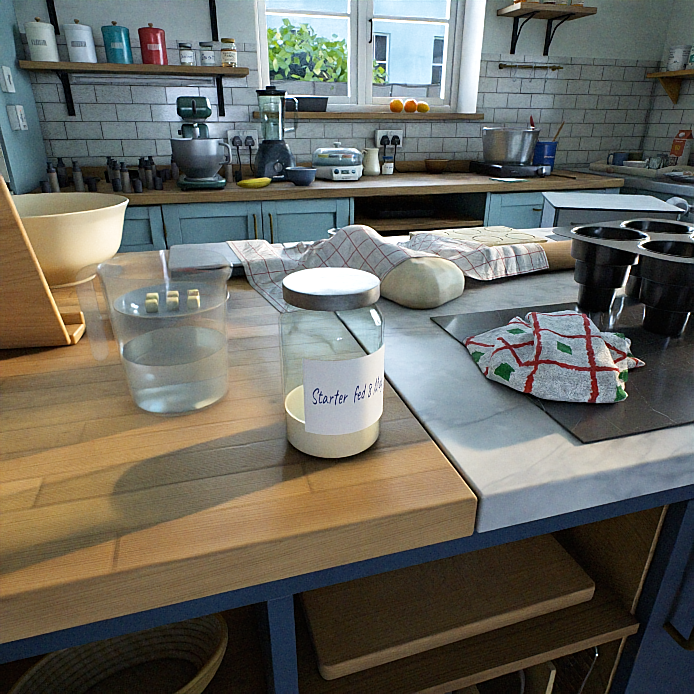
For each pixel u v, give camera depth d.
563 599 0.633
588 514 0.504
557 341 0.572
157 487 0.419
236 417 0.518
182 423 0.507
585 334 0.584
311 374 0.416
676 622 0.638
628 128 3.213
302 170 2.213
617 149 3.249
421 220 2.513
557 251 0.990
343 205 2.281
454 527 0.414
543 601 0.627
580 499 0.446
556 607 0.635
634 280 0.850
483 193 2.486
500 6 2.715
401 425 0.506
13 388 0.571
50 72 2.264
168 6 2.312
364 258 0.896
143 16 2.300
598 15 2.882
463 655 0.586
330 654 0.563
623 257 0.744
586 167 3.235
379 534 0.393
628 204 2.001
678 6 2.953
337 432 0.436
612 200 2.098
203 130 2.276
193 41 2.389
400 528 0.397
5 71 1.885
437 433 0.493
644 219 0.887
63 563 0.347
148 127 2.472
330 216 2.290
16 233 0.556
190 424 0.505
